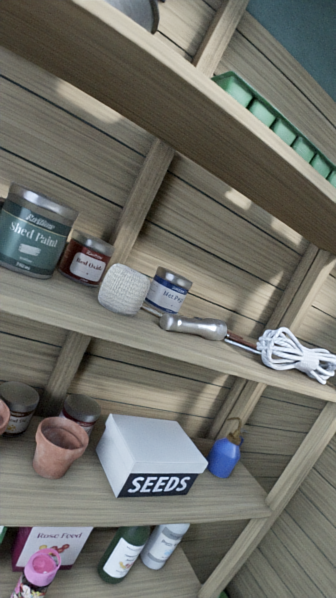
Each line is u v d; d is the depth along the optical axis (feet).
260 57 2.488
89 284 2.126
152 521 2.182
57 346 2.697
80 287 1.998
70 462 2.106
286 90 2.680
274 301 3.478
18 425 2.273
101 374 2.942
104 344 2.847
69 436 2.289
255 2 2.318
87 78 1.713
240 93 1.549
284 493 2.798
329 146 3.063
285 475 2.847
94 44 1.294
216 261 3.007
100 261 2.103
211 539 4.728
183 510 2.378
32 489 1.955
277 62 2.557
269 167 1.801
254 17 2.361
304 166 1.654
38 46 1.533
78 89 2.093
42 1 1.092
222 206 2.834
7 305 1.315
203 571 5.037
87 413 2.484
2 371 2.567
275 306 3.510
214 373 3.498
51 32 1.328
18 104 1.988
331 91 2.872
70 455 2.033
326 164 1.905
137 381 3.129
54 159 2.193
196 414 3.609
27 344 2.573
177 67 1.246
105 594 2.775
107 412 3.117
